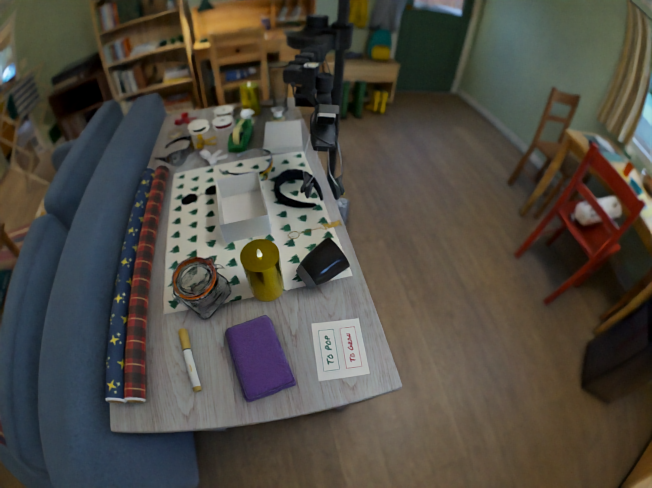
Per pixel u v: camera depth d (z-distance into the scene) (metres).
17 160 1.636
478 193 1.979
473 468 0.907
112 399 0.405
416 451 0.977
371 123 2.497
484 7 2.227
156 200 0.727
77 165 0.762
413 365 1.216
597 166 0.936
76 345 0.439
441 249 1.636
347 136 2.330
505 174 2.171
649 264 1.212
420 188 1.964
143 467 0.488
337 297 0.619
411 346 1.273
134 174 0.836
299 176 0.834
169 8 1.629
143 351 0.489
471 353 1.248
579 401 1.028
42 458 0.282
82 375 0.418
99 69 1.825
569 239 1.751
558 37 1.550
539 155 2.243
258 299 0.602
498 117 2.649
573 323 1.326
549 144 1.731
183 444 0.760
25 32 1.080
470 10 2.296
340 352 0.543
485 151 2.368
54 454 0.275
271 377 0.476
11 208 1.721
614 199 1.036
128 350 0.468
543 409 1.038
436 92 3.143
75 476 0.265
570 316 1.357
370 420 1.064
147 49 1.830
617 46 0.968
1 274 1.145
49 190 0.655
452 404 1.099
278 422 1.046
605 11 0.854
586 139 1.277
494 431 1.004
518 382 1.141
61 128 1.892
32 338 0.437
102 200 0.680
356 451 0.982
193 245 0.685
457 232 1.726
